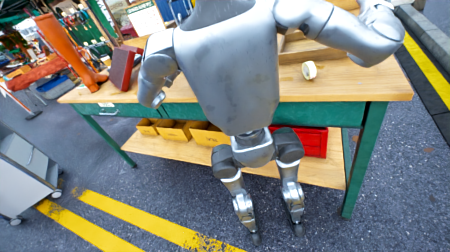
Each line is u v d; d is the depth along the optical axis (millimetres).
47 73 4094
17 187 1545
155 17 1401
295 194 771
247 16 323
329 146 1041
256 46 347
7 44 5335
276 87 417
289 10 337
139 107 984
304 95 545
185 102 814
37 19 909
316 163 987
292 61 698
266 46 351
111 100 988
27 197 1612
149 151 1475
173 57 385
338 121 593
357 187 773
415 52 1770
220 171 616
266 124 483
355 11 911
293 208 842
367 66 379
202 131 1221
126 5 2059
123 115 1113
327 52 636
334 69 596
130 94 950
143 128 1602
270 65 377
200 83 387
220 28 329
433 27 1905
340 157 973
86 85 1125
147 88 468
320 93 528
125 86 975
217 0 320
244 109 441
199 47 342
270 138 554
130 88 1018
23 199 1600
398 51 1906
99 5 4976
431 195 947
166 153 1397
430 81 1452
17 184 1538
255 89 407
